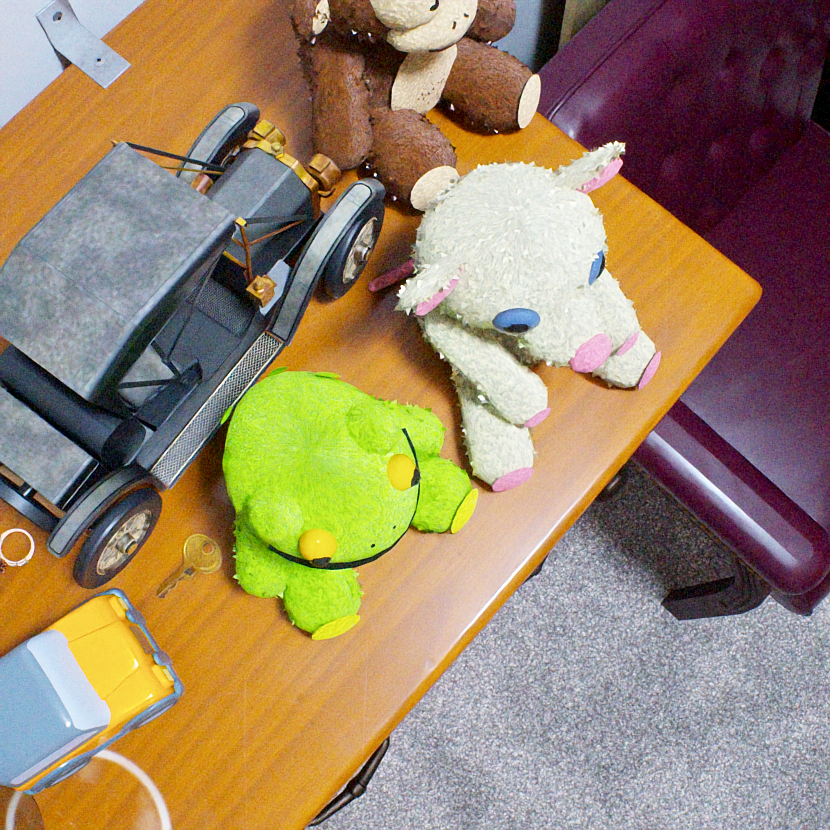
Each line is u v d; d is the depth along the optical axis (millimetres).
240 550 445
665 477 956
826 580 1095
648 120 848
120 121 567
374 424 382
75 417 409
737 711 1460
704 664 1480
